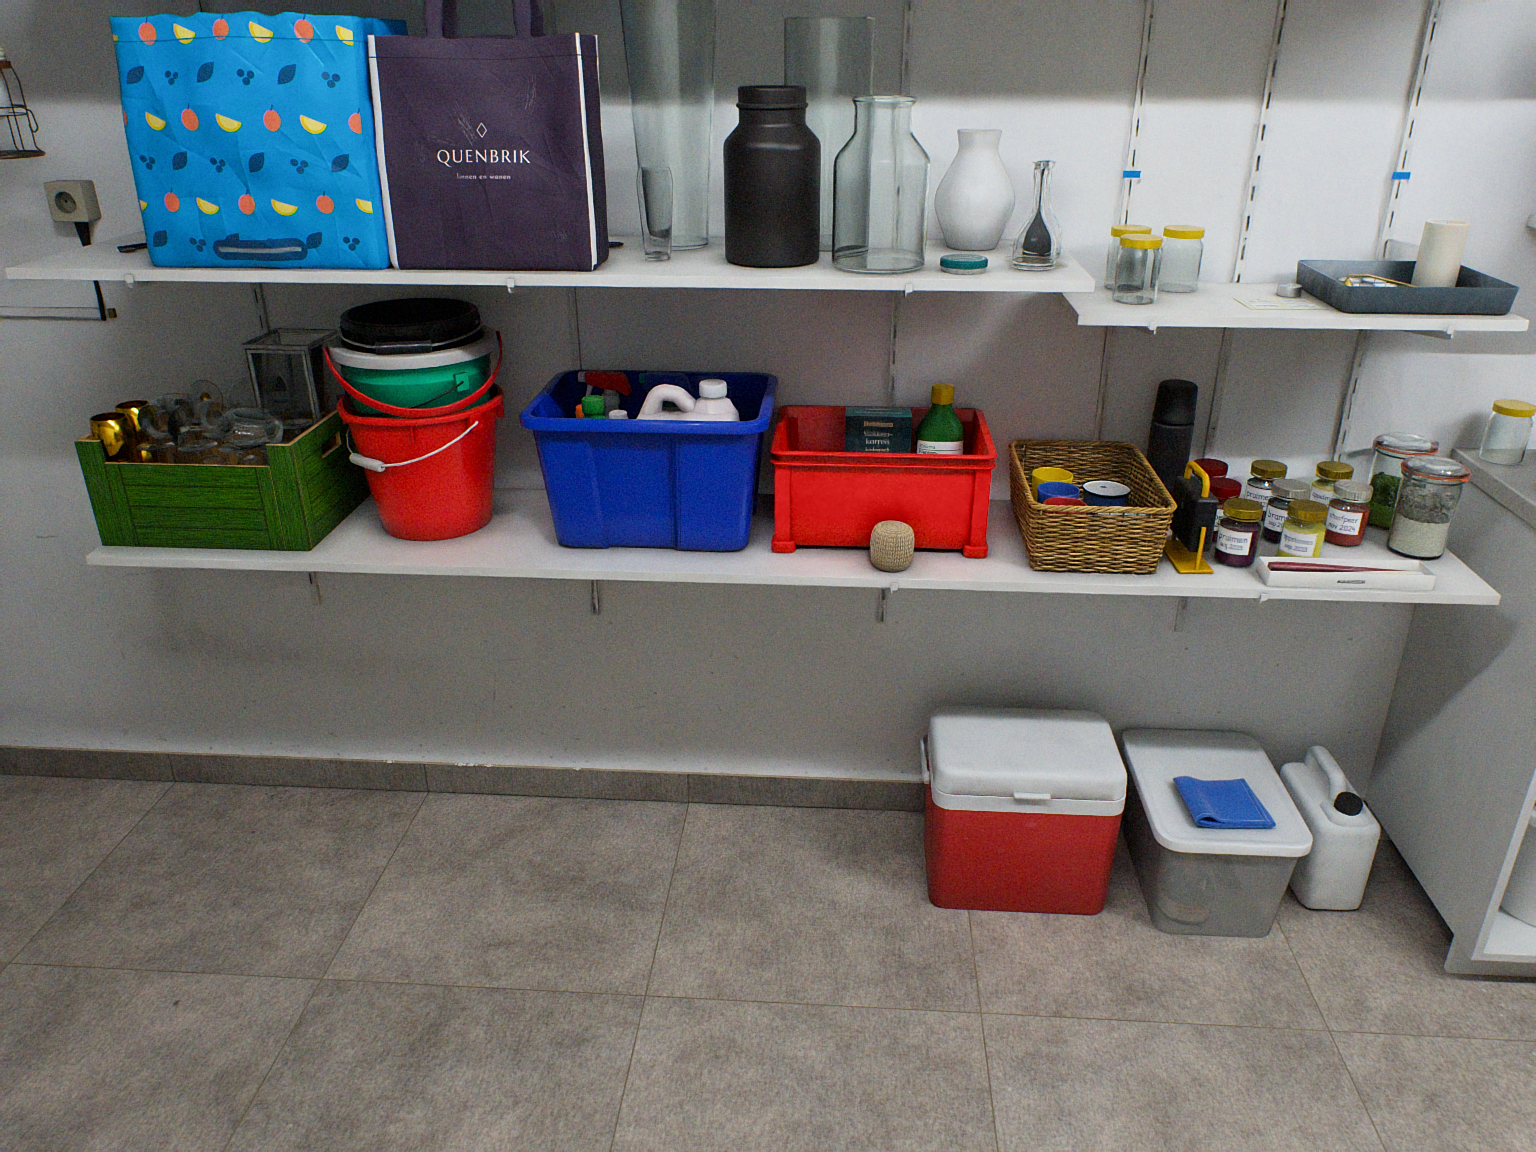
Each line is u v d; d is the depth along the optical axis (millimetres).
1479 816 2091
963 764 2222
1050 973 2186
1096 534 1941
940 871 2308
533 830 2582
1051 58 1966
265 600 2530
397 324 1936
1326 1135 1864
